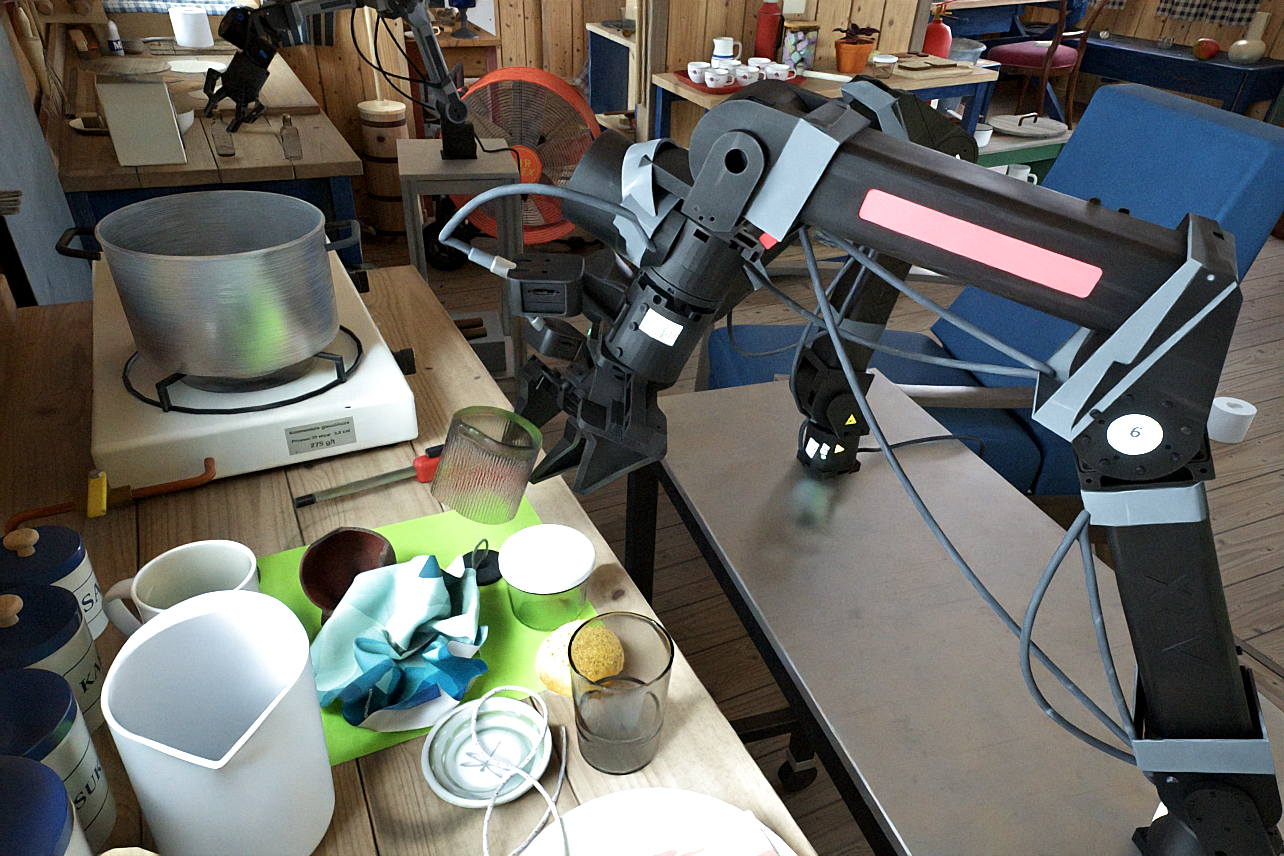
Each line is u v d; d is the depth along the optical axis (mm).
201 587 774
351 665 789
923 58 3806
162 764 535
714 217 517
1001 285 486
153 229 1051
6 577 750
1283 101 5211
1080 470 519
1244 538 2442
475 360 1274
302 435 1005
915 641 829
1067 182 2209
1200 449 488
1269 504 2575
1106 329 478
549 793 691
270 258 941
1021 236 471
